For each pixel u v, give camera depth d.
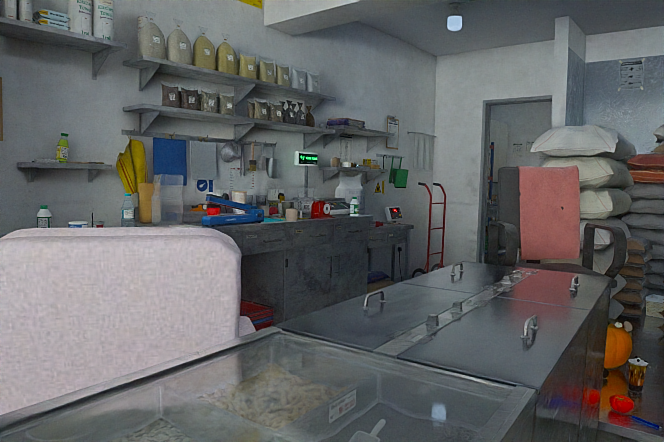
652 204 3.965
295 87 3.744
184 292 1.192
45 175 2.585
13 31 2.293
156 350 1.210
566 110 4.354
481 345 1.060
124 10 2.849
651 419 1.980
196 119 3.283
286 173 4.020
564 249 2.772
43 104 2.546
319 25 3.673
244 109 3.626
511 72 5.302
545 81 5.083
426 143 5.666
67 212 2.691
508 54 5.308
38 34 2.352
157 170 3.084
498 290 1.615
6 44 2.380
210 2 3.315
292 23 3.635
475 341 1.087
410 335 1.123
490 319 1.266
